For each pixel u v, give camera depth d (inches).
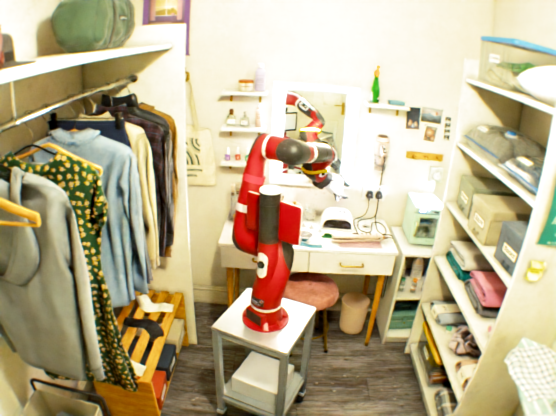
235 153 98.53
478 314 66.85
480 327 63.43
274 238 62.76
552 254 49.11
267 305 66.30
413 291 98.60
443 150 95.75
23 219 36.75
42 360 45.51
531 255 49.27
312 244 89.48
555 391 42.58
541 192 45.49
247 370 76.29
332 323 109.98
